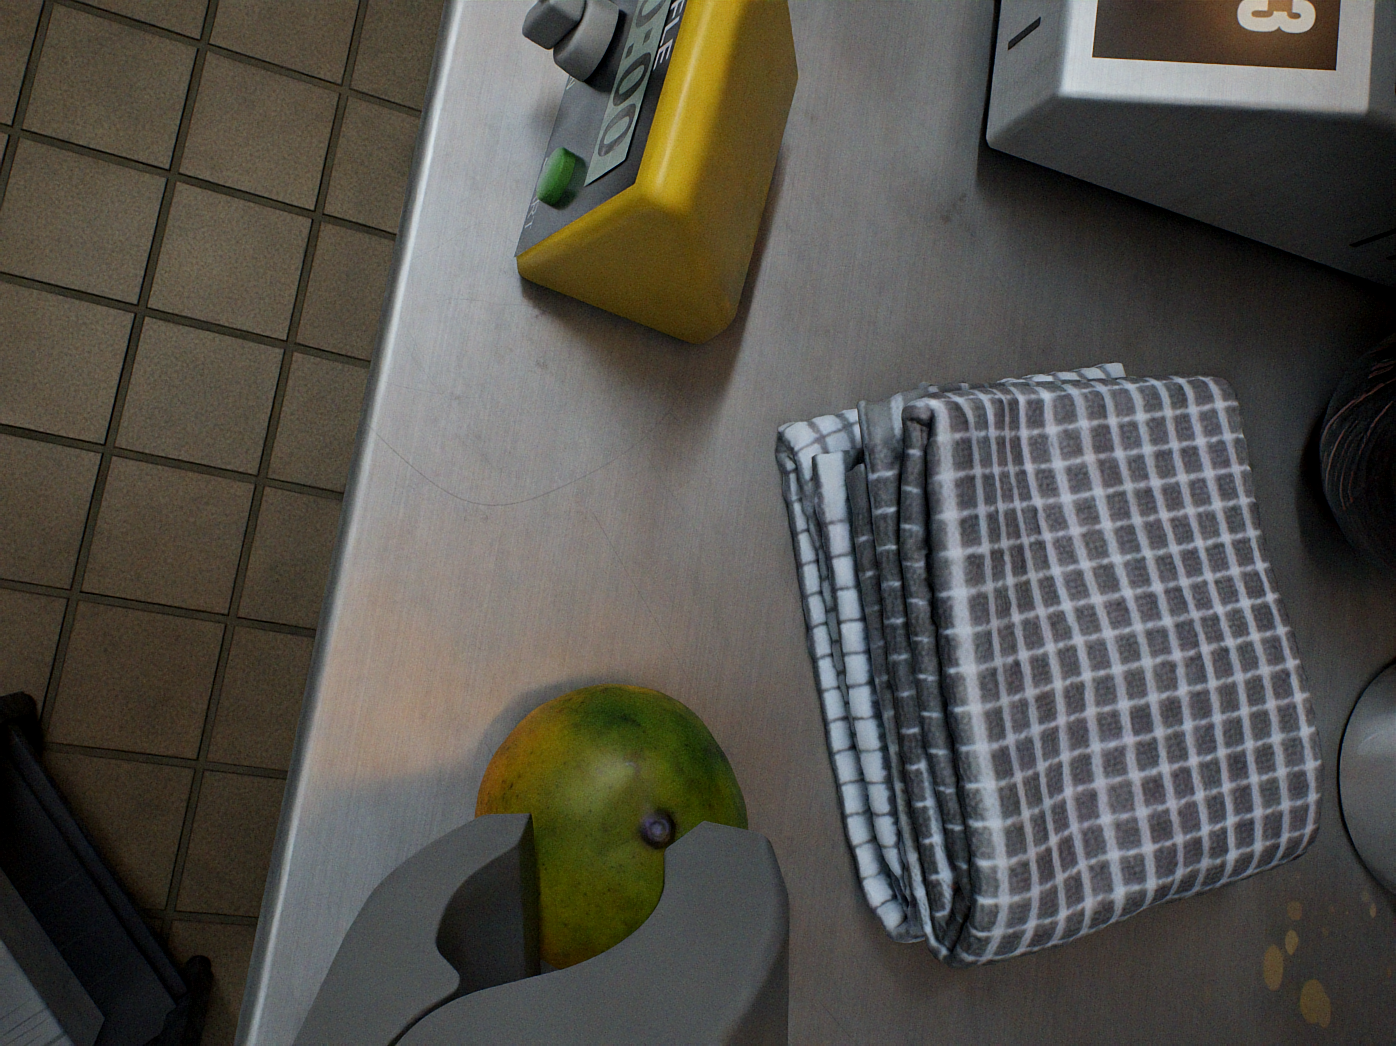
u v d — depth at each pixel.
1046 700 0.317
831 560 0.345
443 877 0.215
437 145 0.339
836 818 0.367
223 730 1.128
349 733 0.316
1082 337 0.419
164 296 1.142
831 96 0.389
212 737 1.124
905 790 0.329
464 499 0.333
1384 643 0.461
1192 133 0.364
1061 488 0.337
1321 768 0.350
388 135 1.237
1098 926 0.326
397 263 0.334
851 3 0.396
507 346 0.341
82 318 1.114
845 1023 0.362
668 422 0.358
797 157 0.383
